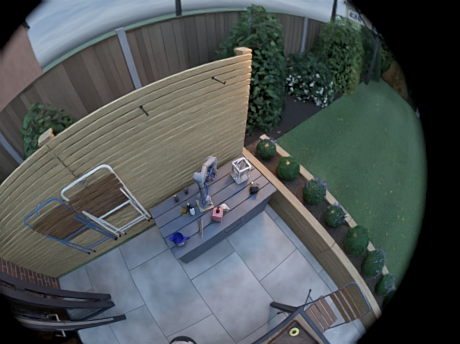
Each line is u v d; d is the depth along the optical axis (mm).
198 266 1811
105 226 1498
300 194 1776
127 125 1046
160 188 1703
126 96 909
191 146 1524
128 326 1424
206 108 1313
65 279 1740
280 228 1937
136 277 1780
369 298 868
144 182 1503
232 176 1764
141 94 954
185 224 1545
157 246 1986
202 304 1560
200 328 1400
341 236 1416
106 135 1003
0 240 810
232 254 1846
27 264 1212
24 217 923
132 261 1895
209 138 1581
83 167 1046
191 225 1534
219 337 1317
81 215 1229
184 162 1629
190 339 1322
